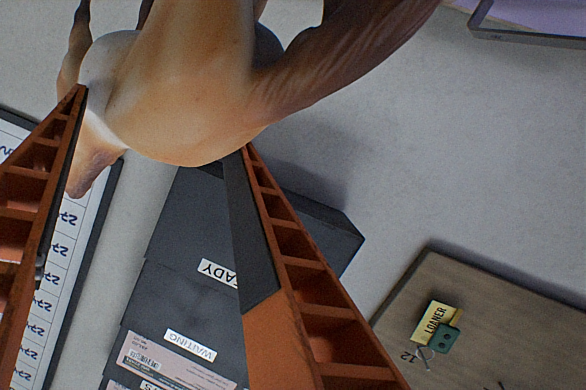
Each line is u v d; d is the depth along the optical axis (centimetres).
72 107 10.9
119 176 58.3
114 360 65.4
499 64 41.2
